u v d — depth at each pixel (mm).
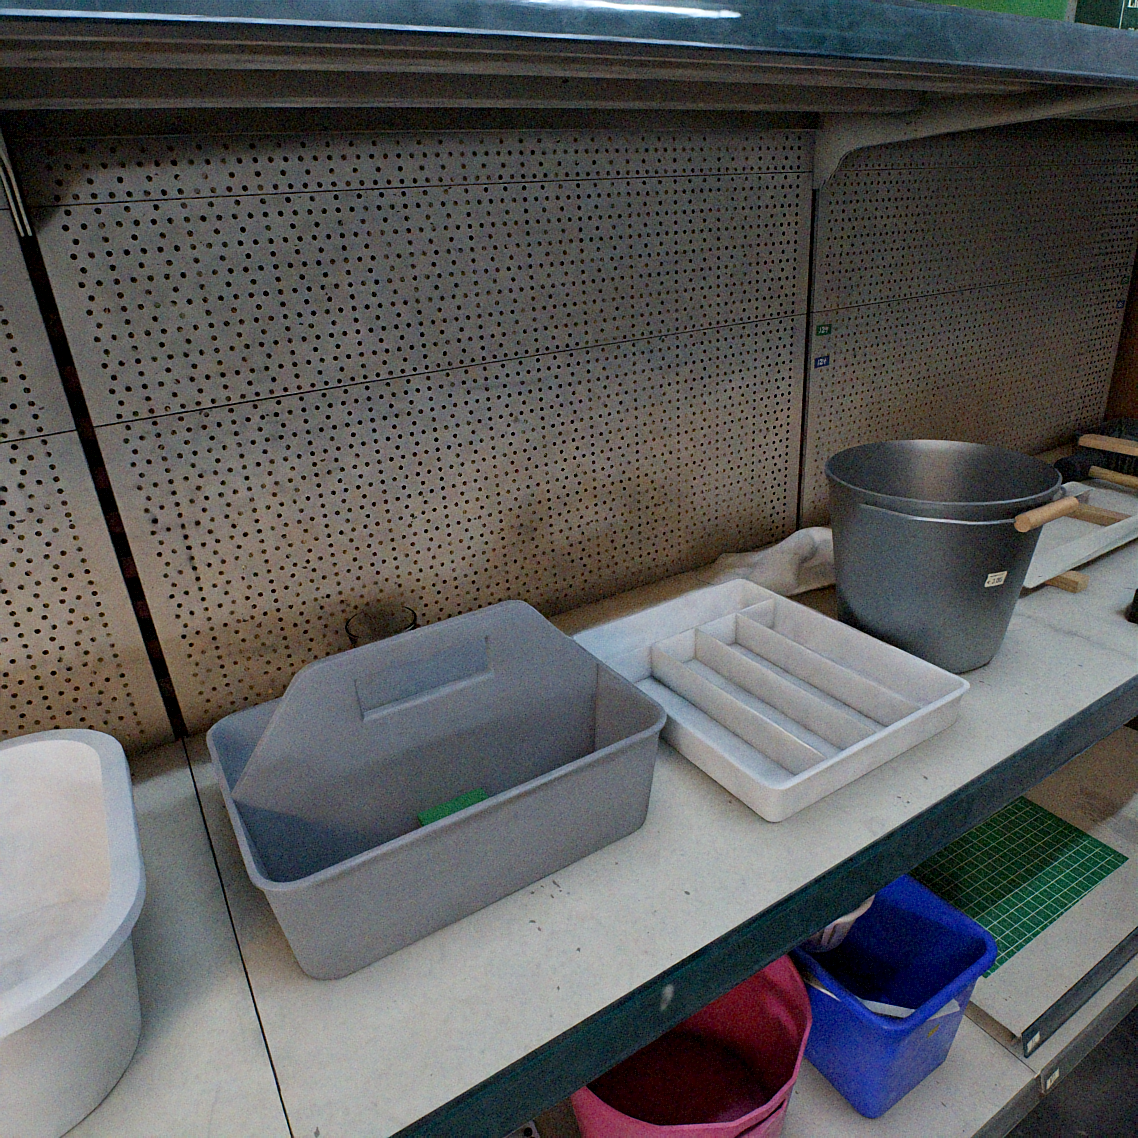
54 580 877
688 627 1072
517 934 631
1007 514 817
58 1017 463
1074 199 1494
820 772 729
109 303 748
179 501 837
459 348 947
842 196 1186
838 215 1194
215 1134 499
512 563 1083
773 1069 1183
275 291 821
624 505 1268
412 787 712
